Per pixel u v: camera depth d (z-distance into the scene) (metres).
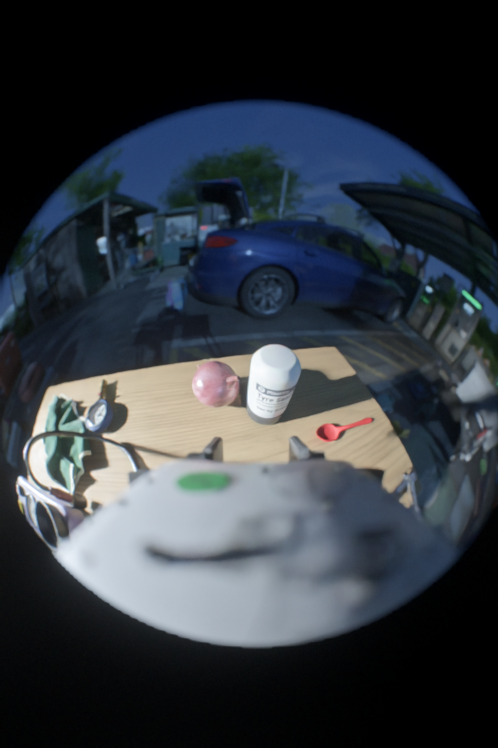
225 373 0.251
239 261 1.437
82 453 0.153
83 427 0.187
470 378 0.844
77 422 0.188
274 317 2.136
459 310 1.768
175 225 3.168
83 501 0.100
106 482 0.155
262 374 0.199
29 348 1.169
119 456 0.194
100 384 0.263
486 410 0.546
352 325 2.356
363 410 0.316
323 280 1.816
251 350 1.608
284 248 1.450
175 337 1.643
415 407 1.309
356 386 0.364
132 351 1.436
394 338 2.389
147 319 1.881
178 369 0.341
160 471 0.057
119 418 0.240
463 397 0.954
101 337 1.559
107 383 0.286
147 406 0.269
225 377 0.247
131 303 2.255
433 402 1.071
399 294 2.227
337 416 0.302
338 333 2.079
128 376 0.309
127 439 0.218
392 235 2.802
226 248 1.336
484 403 0.593
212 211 3.598
